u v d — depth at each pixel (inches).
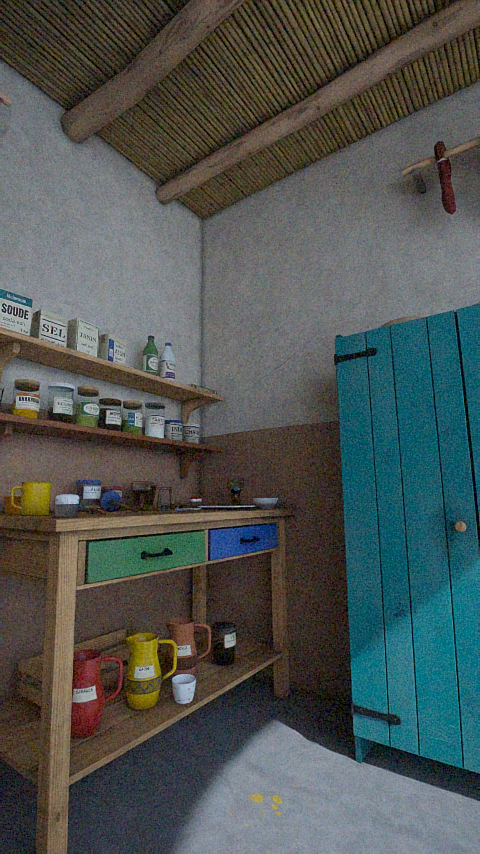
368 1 57.77
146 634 56.95
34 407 58.24
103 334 71.29
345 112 75.88
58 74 67.95
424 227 71.77
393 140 77.39
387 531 54.30
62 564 40.87
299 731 60.70
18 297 58.48
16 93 66.78
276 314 88.16
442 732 47.32
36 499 48.07
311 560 75.93
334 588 72.67
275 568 75.21
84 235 75.40
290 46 63.96
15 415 53.76
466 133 69.46
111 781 49.65
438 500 51.17
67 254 72.04
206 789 48.27
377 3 58.16
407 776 49.90
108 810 44.74
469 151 68.78
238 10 59.03
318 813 44.14
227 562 86.95
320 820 43.11
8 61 65.34
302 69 67.69
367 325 75.67
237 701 70.30
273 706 68.41
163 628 80.56
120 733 46.75
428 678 49.03
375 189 78.30
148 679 52.40
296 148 83.85
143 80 63.62
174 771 51.65
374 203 78.04
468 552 48.45
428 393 53.58
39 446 64.24
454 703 47.05
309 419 80.14
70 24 60.25
